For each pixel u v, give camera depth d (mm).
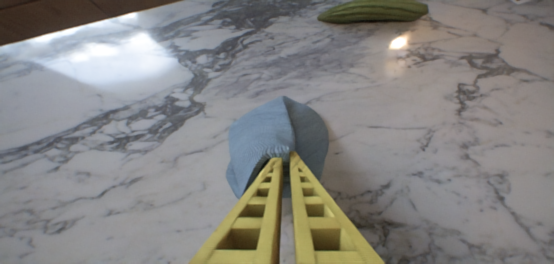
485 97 235
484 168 200
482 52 263
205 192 189
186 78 242
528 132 217
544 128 219
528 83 243
